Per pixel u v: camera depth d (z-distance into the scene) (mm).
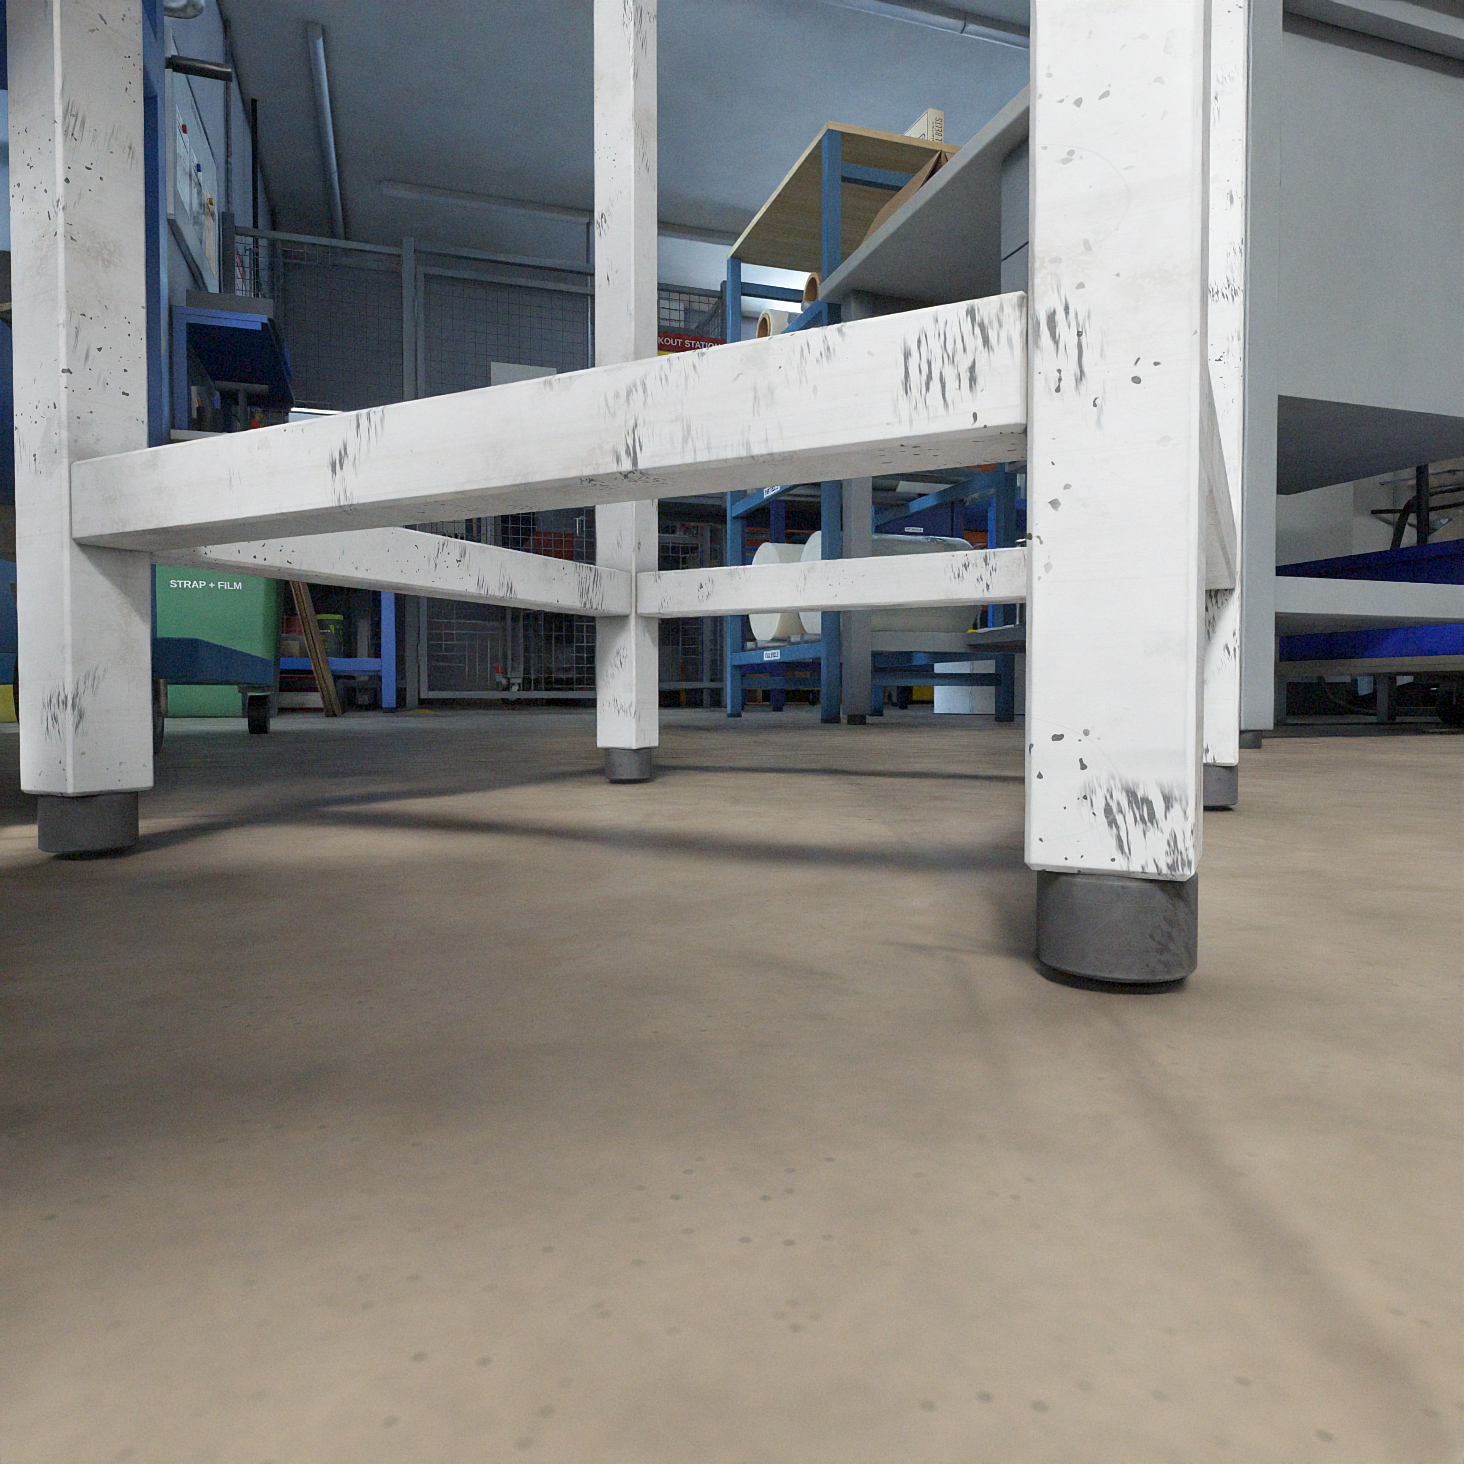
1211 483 260
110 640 357
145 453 325
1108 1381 85
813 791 615
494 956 225
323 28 4557
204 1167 124
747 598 618
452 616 7356
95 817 355
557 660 7606
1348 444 1393
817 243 2657
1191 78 183
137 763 366
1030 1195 117
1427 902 283
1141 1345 90
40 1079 153
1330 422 1281
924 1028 176
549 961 220
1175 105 184
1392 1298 97
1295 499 3024
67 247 343
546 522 7555
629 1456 77
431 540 496
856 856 365
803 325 2264
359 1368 87
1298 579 1131
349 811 509
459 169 5777
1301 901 285
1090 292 191
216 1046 167
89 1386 85
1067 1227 110
